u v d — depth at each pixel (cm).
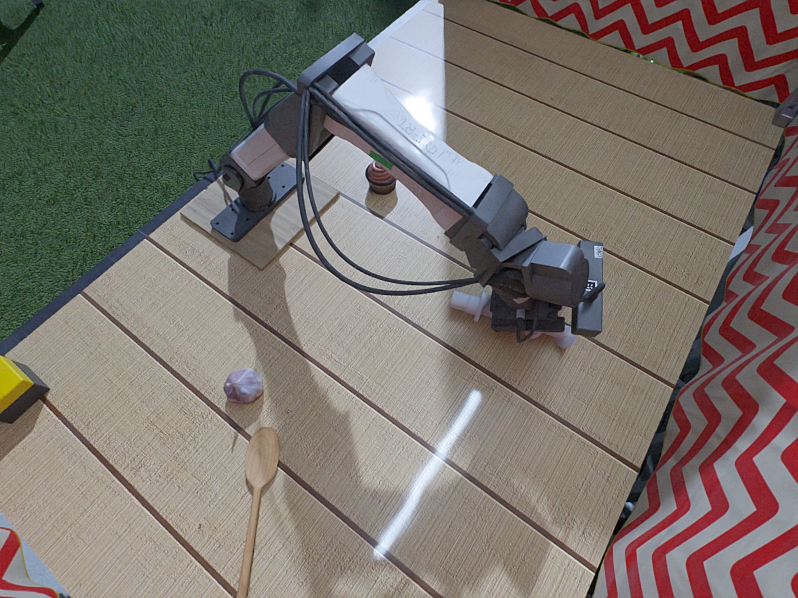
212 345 68.3
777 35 85.2
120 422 62.8
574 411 63.0
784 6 81.3
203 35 250.2
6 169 201.6
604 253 76.0
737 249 106.9
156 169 200.8
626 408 63.2
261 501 57.7
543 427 62.0
